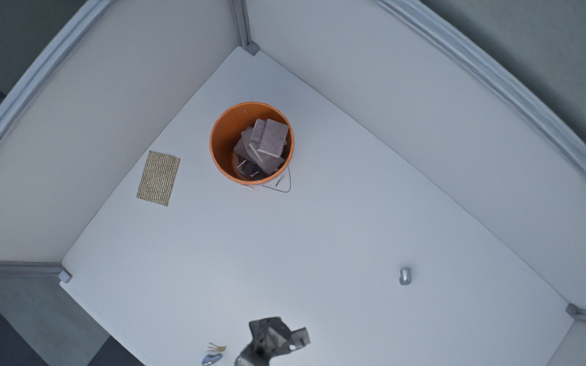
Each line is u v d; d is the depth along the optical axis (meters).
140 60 1.264
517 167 1.152
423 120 1.350
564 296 1.633
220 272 1.676
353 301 1.660
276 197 1.718
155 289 1.665
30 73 0.870
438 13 0.968
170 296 1.662
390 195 1.719
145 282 1.669
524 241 1.520
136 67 1.272
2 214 1.113
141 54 1.245
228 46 1.736
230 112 1.497
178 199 1.716
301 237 1.696
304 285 1.669
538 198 1.195
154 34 1.229
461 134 1.246
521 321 1.640
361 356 1.628
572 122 0.910
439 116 1.255
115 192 1.720
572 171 0.955
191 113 1.766
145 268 1.677
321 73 1.596
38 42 2.022
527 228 1.413
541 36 0.777
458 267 1.677
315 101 1.773
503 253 1.683
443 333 1.638
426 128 1.381
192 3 1.281
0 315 2.477
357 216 1.707
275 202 1.715
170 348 1.631
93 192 1.570
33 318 2.473
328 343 1.636
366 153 1.743
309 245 1.691
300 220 1.705
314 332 1.643
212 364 1.623
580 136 0.924
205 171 1.732
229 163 1.698
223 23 1.554
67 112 1.113
